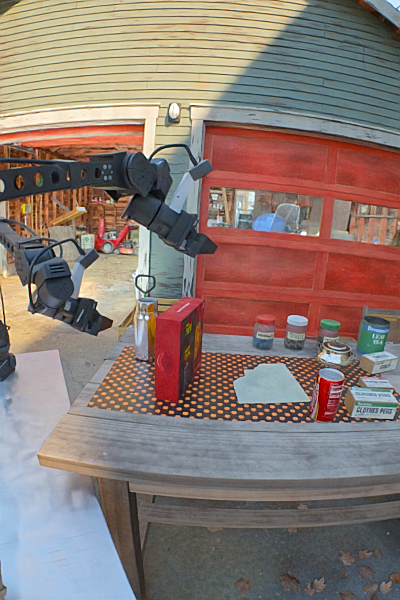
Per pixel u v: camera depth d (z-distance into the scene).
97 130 2.761
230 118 2.542
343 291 3.099
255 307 3.174
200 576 0.956
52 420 0.782
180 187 0.550
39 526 0.468
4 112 2.556
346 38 2.280
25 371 1.013
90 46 2.378
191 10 2.268
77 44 2.363
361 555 1.013
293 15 2.241
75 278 0.623
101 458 0.549
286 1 2.197
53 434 0.594
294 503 1.323
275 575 0.961
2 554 0.393
